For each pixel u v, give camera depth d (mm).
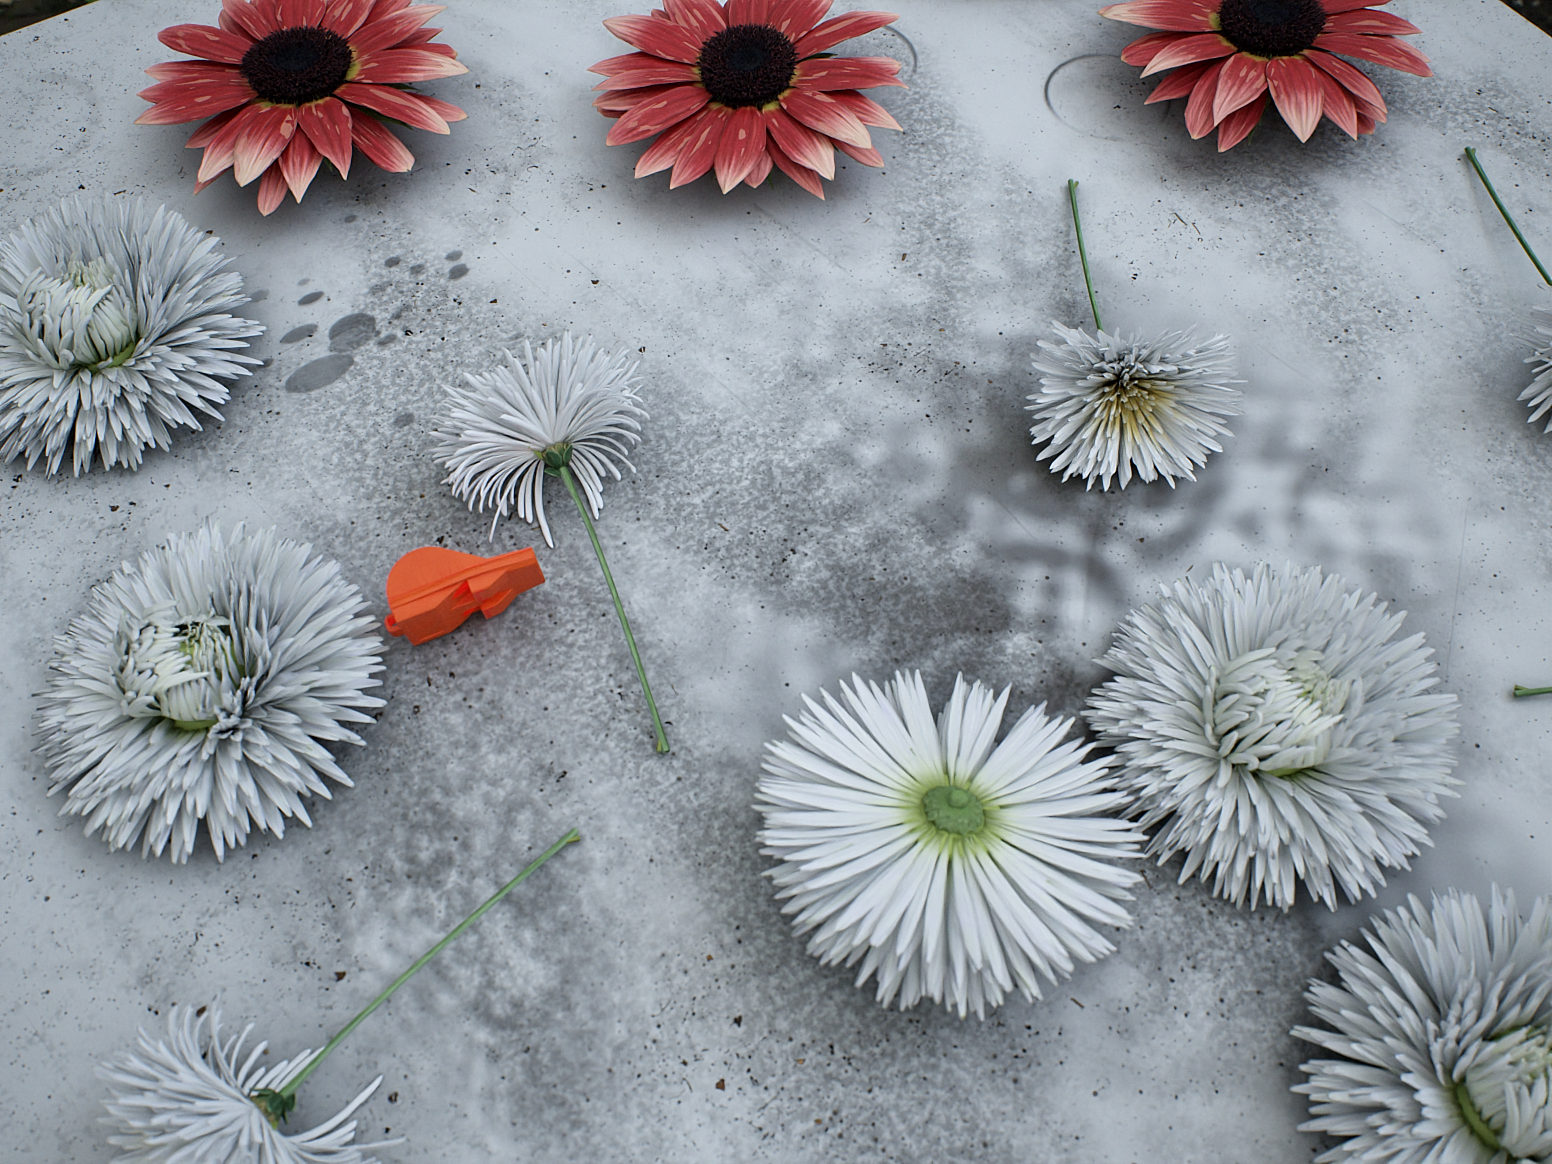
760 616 472
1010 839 397
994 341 534
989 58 616
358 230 563
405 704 455
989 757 434
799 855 376
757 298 545
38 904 421
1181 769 425
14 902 422
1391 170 581
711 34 580
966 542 487
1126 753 431
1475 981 385
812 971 411
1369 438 510
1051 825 403
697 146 550
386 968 412
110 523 491
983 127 594
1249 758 413
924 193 574
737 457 506
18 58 615
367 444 509
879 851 384
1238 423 514
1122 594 477
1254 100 570
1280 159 584
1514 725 452
